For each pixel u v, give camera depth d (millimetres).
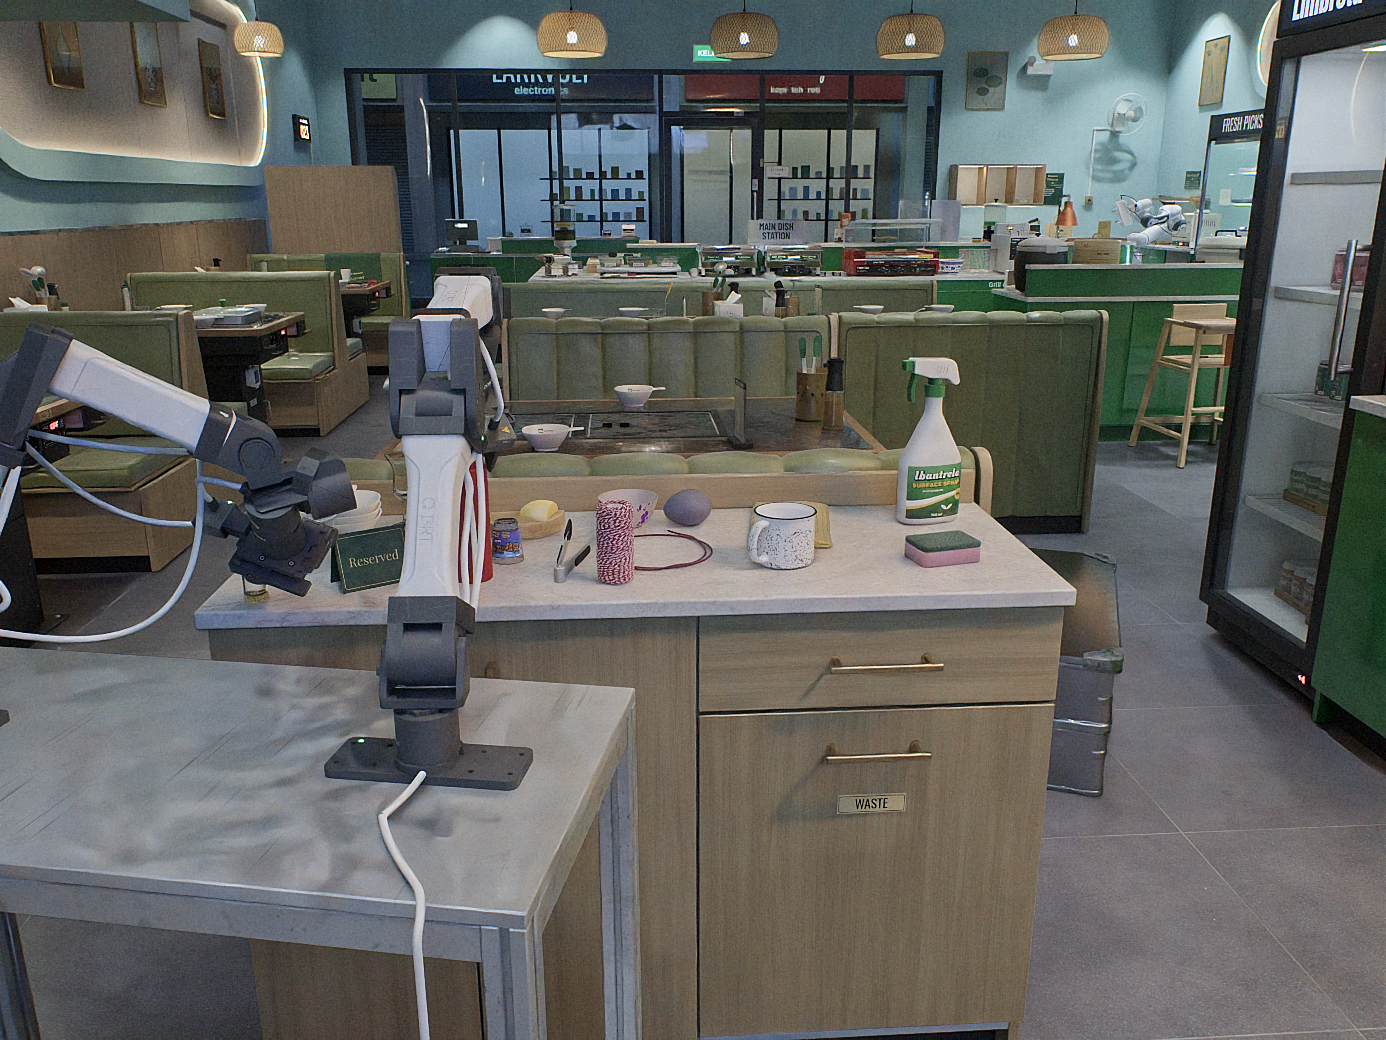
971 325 4301
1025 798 1600
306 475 1287
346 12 10847
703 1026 1675
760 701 1529
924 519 1784
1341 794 2586
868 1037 1784
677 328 4117
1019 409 4425
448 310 1189
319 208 8885
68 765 1120
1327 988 1955
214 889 928
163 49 7350
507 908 892
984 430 4435
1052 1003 1921
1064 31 7652
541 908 938
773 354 4157
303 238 8941
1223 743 2828
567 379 4120
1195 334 5604
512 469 1906
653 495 1798
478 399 1161
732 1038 1709
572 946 1620
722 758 1550
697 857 1615
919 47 7570
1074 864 2319
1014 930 1663
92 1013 1904
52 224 5866
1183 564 4198
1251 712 2997
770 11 11099
